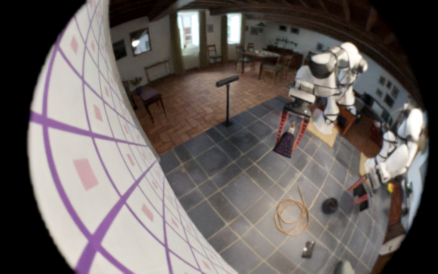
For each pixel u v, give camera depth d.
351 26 0.702
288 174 0.643
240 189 0.594
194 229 0.402
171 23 2.372
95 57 0.114
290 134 0.383
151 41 2.533
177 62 3.412
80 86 0.069
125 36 1.824
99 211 0.053
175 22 2.422
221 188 0.597
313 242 0.378
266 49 5.396
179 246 0.164
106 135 0.137
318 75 0.317
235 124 0.905
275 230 0.452
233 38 4.494
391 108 1.740
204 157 0.717
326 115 0.766
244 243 0.421
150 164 0.417
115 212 0.076
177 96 2.782
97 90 0.130
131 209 0.112
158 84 3.456
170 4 1.040
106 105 0.170
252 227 0.470
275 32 4.535
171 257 0.110
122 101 0.351
